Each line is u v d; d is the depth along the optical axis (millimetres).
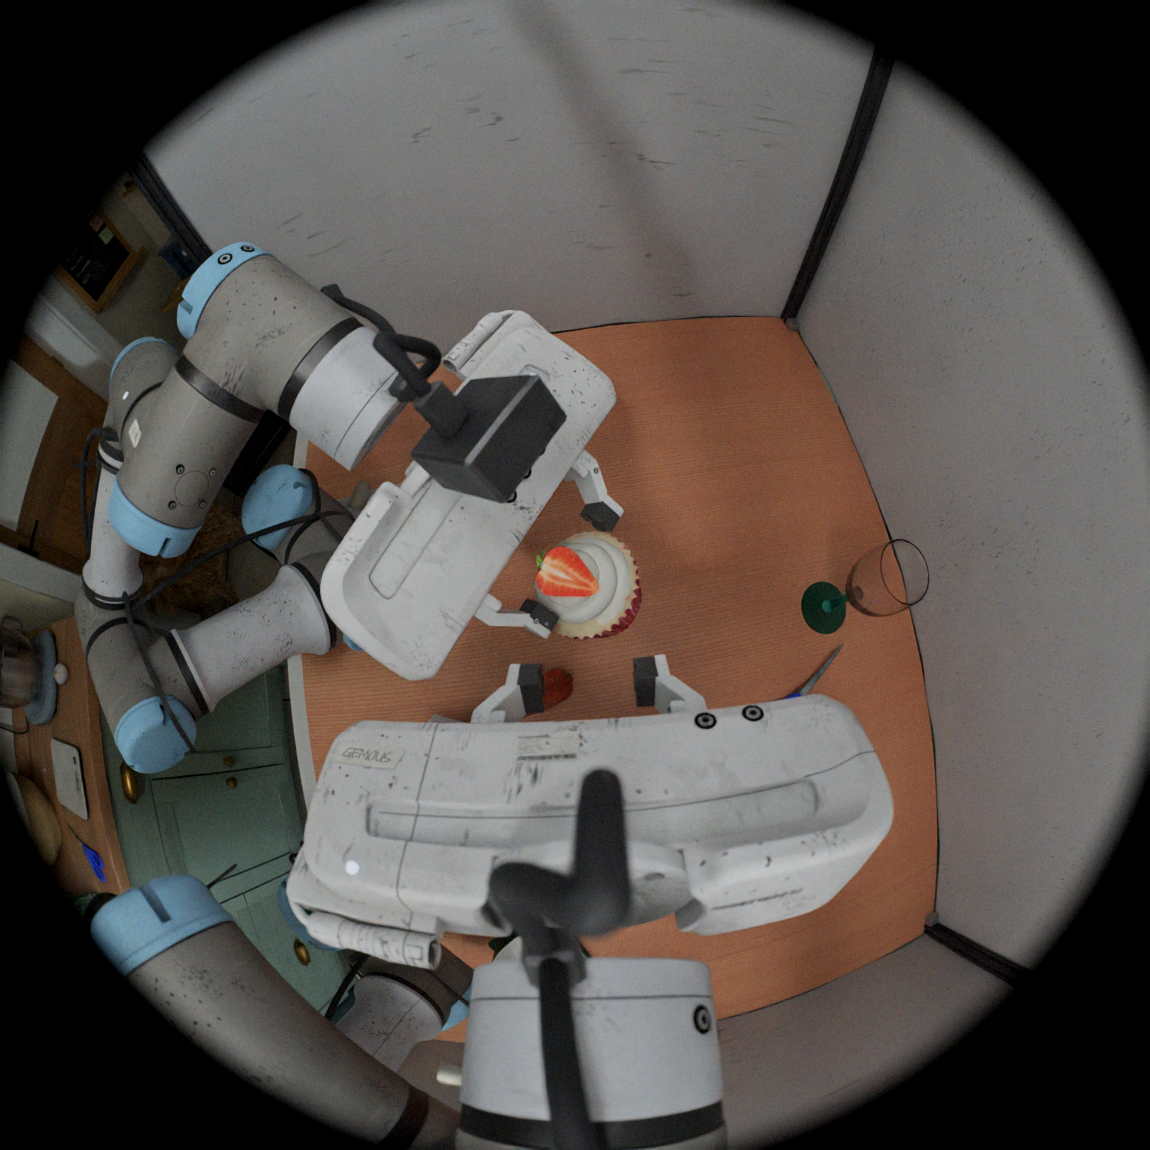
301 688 551
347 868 101
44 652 503
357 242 423
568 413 236
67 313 598
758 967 414
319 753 523
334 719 536
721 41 200
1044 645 282
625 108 306
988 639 376
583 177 402
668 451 612
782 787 121
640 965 69
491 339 225
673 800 123
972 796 379
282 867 1014
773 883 90
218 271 128
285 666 1432
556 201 436
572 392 236
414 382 129
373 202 374
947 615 453
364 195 359
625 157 378
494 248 492
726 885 89
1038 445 260
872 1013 278
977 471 362
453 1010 263
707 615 551
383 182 351
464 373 220
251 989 64
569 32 199
